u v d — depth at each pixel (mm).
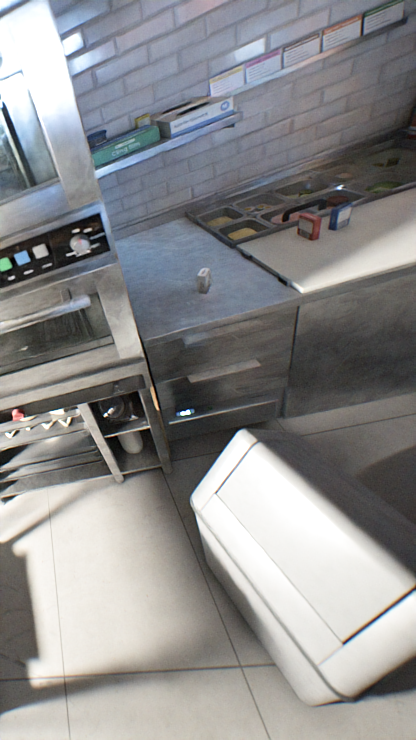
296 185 1394
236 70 1189
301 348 1040
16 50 471
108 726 933
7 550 1396
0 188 887
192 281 1135
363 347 1041
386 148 1335
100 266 703
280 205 1298
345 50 1161
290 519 622
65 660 1070
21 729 990
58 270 717
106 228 658
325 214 1116
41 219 628
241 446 724
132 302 1170
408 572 491
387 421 1246
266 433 752
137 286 1233
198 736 864
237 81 1205
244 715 863
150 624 1061
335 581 552
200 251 1256
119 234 1562
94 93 1229
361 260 907
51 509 1460
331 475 687
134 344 836
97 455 1308
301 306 936
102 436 1199
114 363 903
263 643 913
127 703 952
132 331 809
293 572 605
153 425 1159
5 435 1341
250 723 850
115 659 1029
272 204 1388
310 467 680
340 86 1226
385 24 1110
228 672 927
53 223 650
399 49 1161
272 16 1102
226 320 959
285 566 618
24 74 492
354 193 1184
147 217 1532
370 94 1243
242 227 1326
